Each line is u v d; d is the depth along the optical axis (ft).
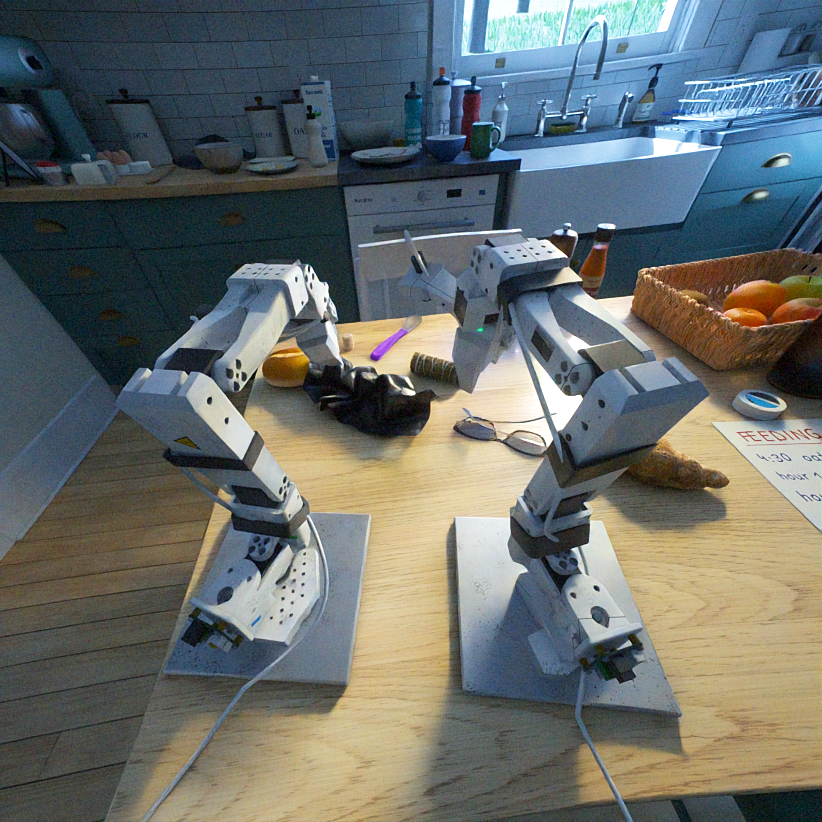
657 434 0.680
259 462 0.856
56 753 2.885
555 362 0.698
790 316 2.005
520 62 5.390
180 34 4.791
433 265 1.135
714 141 4.483
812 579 1.186
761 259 2.448
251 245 4.686
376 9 4.791
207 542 1.381
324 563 1.093
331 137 4.716
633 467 1.449
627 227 4.891
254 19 4.754
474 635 1.072
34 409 4.669
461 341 1.093
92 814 2.641
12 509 4.241
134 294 4.964
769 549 1.258
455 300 1.071
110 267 4.710
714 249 5.410
